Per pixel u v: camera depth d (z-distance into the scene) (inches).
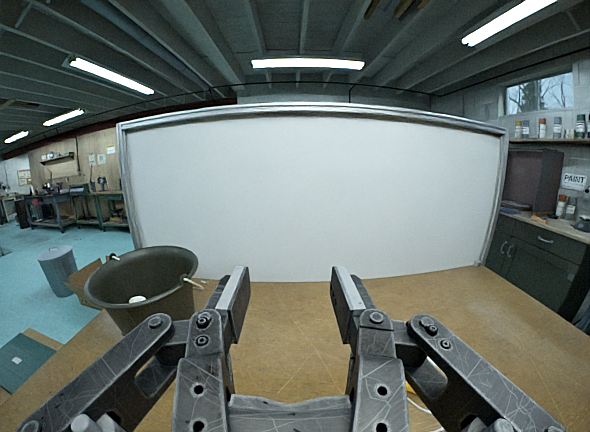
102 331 17.45
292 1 45.24
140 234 30.38
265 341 19.70
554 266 26.58
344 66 69.65
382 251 29.76
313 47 73.88
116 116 120.52
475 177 26.29
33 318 37.59
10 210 141.14
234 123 25.86
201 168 27.45
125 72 64.32
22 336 28.74
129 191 28.12
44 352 27.83
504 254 43.10
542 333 11.99
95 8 26.90
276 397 13.21
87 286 13.56
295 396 13.28
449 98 85.31
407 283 28.40
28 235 104.55
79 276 53.35
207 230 29.69
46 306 44.71
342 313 3.12
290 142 26.32
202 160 27.17
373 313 2.46
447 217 28.12
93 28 33.19
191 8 36.75
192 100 128.83
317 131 25.85
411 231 28.85
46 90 54.85
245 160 27.05
